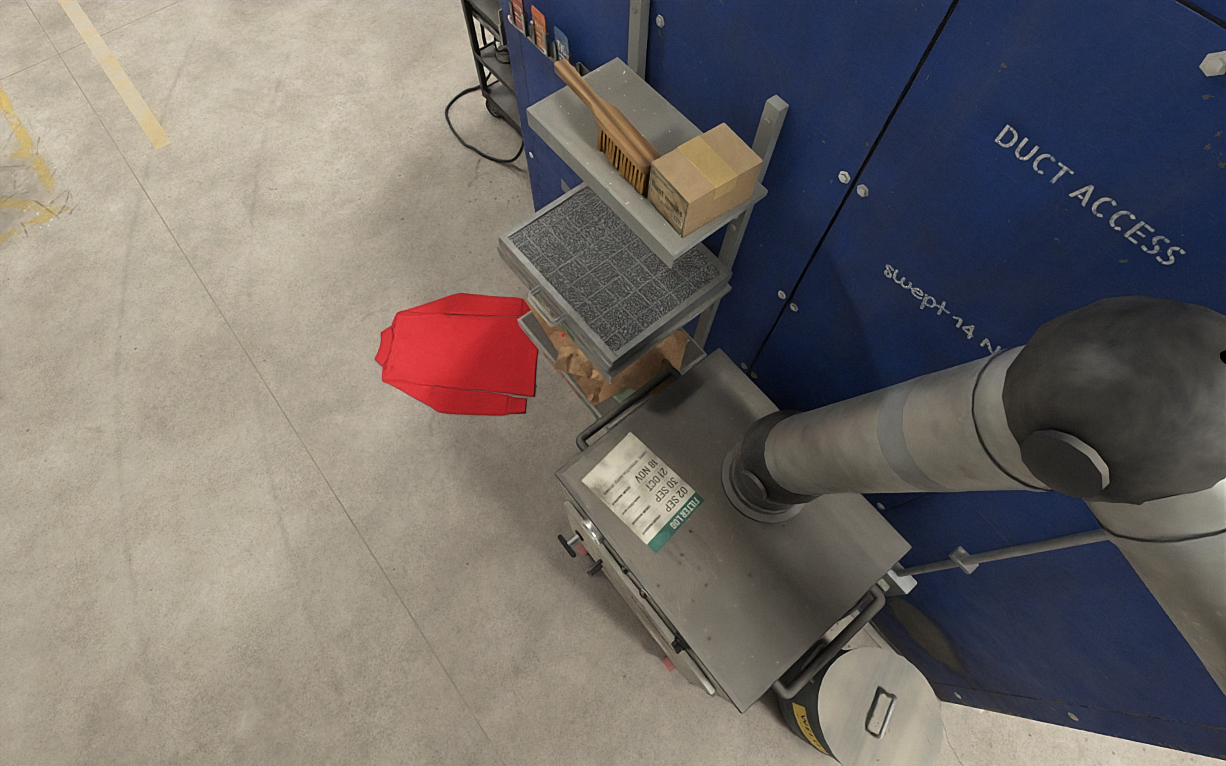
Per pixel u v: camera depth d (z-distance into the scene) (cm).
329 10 307.1
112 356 230.9
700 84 105.3
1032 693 138.4
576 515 136.7
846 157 88.8
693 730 183.0
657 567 117.1
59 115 278.7
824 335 119.9
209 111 280.0
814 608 114.3
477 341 233.4
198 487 211.4
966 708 185.6
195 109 280.5
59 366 229.2
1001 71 64.9
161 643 191.8
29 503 208.9
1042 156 66.6
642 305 126.4
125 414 221.8
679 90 110.9
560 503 209.7
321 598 197.2
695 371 133.4
